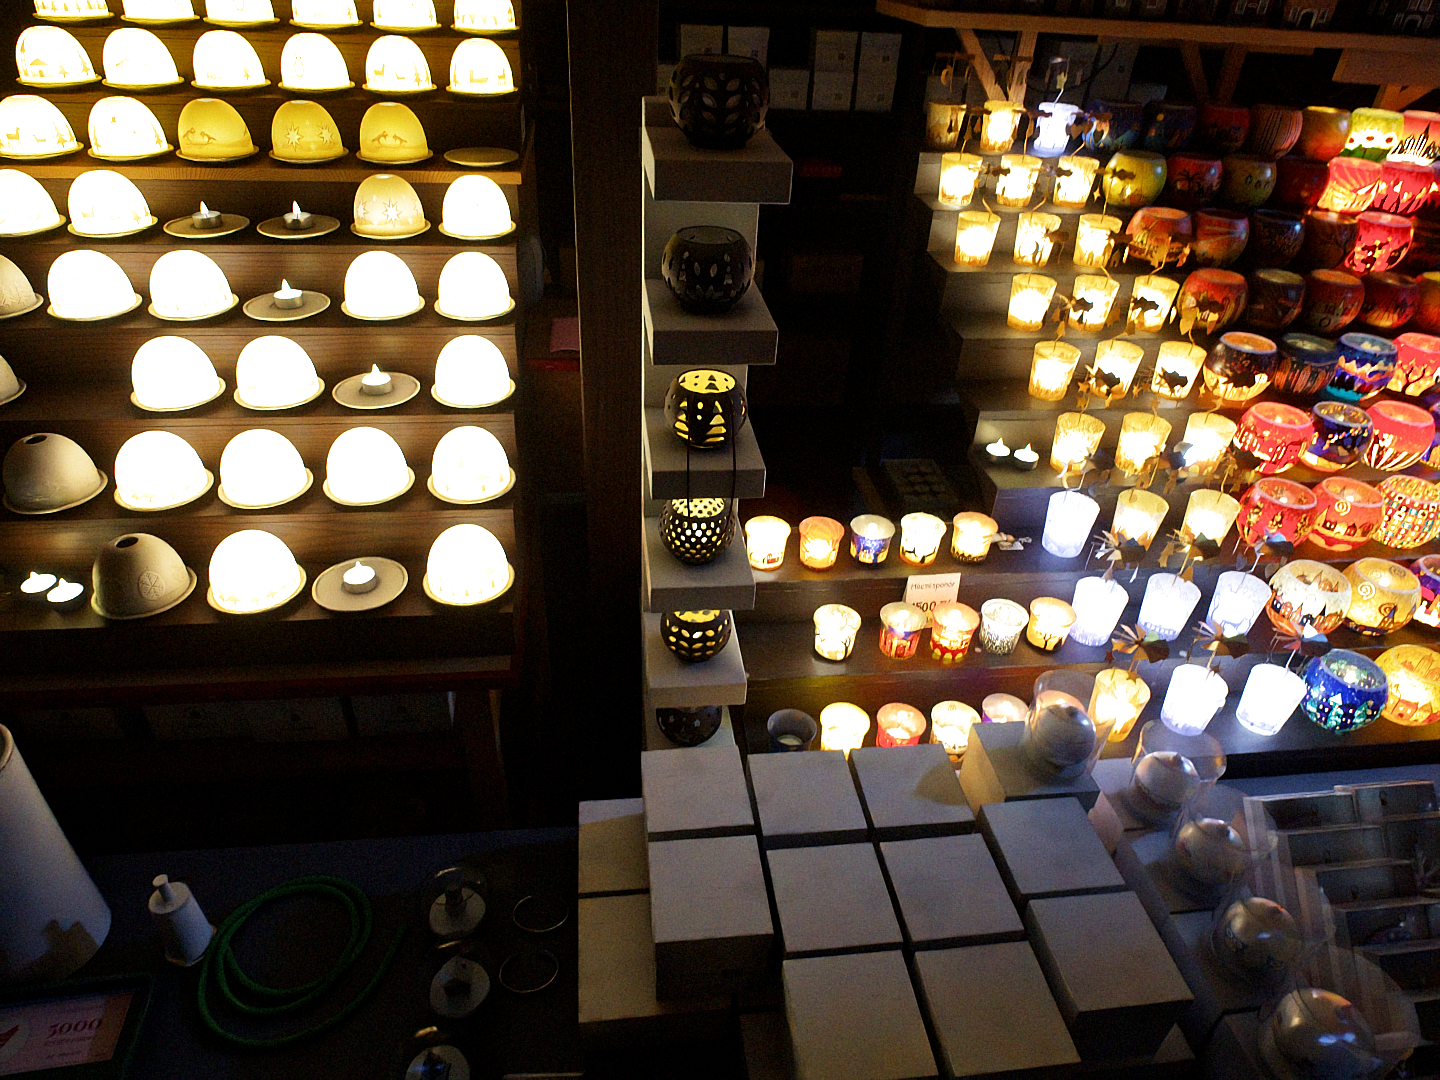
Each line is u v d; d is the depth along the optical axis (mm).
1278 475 1465
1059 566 1349
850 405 3248
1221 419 1456
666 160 757
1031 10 1430
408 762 1260
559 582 3041
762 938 847
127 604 1068
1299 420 1468
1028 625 1310
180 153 1354
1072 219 1655
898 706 1222
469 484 1164
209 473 1197
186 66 1460
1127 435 1424
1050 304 1616
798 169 2813
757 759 1022
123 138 1309
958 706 1228
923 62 2859
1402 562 1415
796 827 946
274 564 1094
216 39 1368
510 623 1145
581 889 990
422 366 1307
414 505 1181
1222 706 1306
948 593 1311
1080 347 1536
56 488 1107
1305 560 1359
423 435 1241
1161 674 1316
